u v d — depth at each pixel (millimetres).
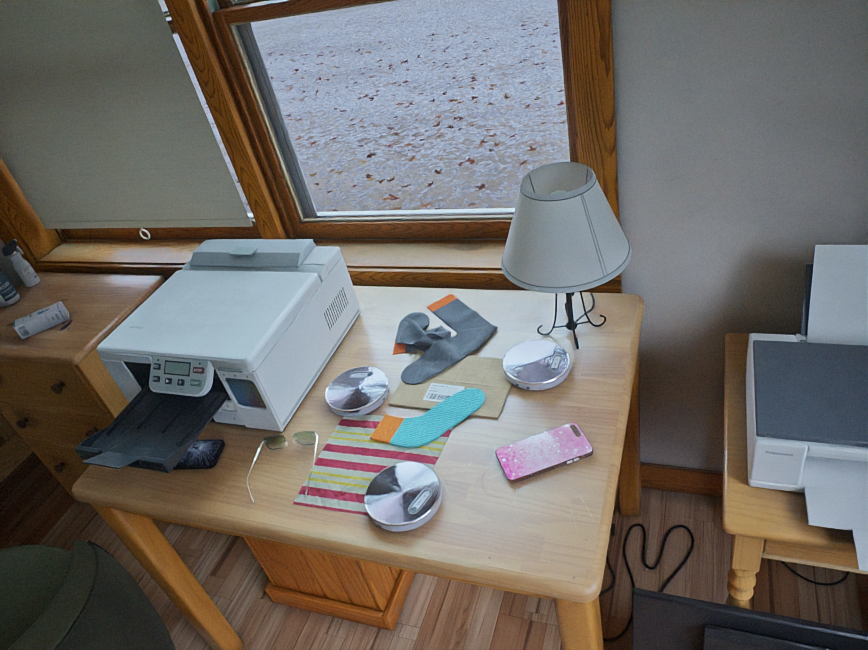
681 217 1400
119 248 2190
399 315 1610
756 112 1222
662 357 1651
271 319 1339
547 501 1100
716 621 1298
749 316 1498
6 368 1916
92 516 2329
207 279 1529
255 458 1284
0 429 2251
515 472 1148
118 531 1441
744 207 1342
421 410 1332
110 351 1378
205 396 1362
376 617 1742
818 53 1131
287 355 1362
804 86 1170
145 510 1286
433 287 1724
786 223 1335
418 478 1167
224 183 1863
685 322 1564
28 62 1814
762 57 1162
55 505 2410
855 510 1065
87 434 1950
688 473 1861
